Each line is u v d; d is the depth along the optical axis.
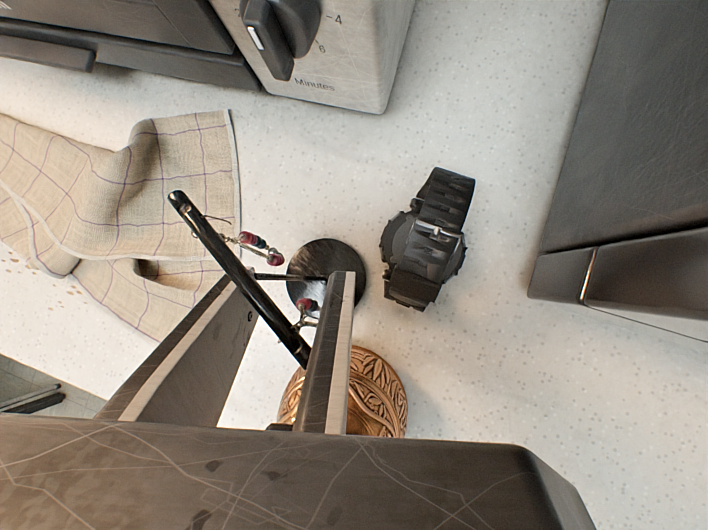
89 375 0.214
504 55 0.192
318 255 0.195
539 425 0.177
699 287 0.075
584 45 0.187
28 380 1.252
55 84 0.233
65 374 0.217
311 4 0.108
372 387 0.153
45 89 0.234
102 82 0.228
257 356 0.200
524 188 0.186
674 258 0.084
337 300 0.080
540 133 0.187
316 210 0.201
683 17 0.108
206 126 0.211
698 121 0.089
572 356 0.177
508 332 0.182
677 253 0.083
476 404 0.182
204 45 0.153
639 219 0.101
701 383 0.168
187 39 0.151
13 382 1.261
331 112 0.204
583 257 0.126
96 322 0.216
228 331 0.080
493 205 0.188
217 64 0.170
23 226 0.221
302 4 0.105
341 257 0.193
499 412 0.180
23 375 1.257
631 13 0.144
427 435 0.185
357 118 0.202
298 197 0.203
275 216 0.204
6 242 0.215
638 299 0.092
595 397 0.175
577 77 0.186
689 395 0.169
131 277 0.198
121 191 0.197
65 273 0.212
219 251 0.082
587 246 0.133
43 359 0.220
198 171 0.211
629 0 0.150
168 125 0.214
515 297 0.183
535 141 0.187
